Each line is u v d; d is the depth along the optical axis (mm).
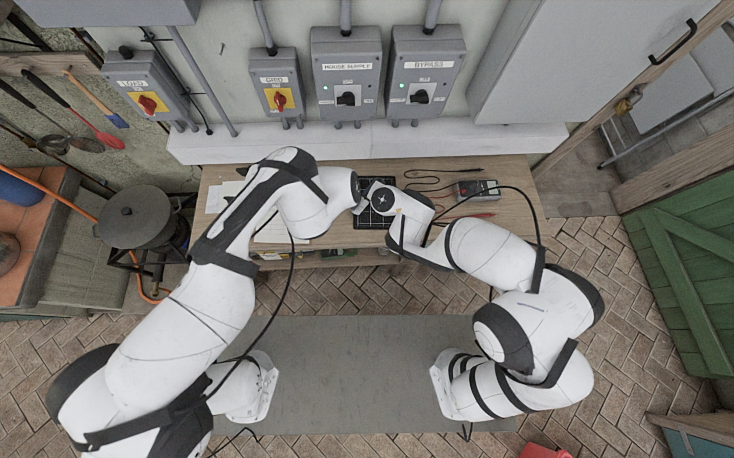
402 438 1554
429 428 937
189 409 344
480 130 971
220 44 708
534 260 462
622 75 702
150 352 324
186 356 339
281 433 926
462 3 646
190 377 350
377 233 1079
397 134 960
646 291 1868
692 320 1619
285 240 1059
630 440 1568
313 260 1506
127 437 335
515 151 1038
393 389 977
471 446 1545
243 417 893
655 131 1862
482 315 457
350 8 610
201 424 374
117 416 343
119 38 682
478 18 679
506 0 644
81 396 348
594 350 1731
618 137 2090
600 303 447
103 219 1121
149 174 1279
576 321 432
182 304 358
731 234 1456
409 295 1838
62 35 686
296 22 667
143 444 336
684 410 1621
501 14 673
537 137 966
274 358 1008
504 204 1131
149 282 1452
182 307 355
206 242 383
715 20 711
